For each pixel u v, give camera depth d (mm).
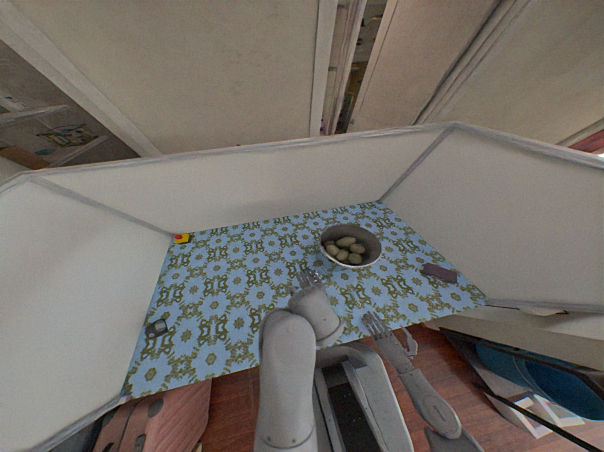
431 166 686
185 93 669
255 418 830
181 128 796
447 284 667
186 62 586
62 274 439
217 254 824
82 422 385
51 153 1363
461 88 857
